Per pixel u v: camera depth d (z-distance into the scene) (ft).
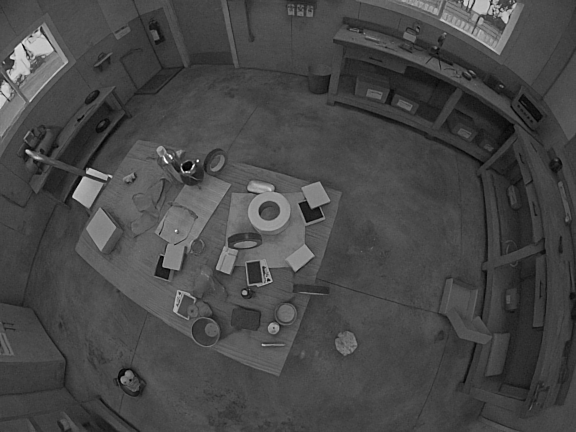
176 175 2.703
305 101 7.560
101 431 2.735
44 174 4.692
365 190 5.962
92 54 5.248
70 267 5.319
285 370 4.254
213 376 4.201
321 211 2.643
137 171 3.130
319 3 4.957
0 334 1.828
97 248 2.619
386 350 4.268
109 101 7.585
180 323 2.221
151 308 2.286
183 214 2.751
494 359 3.066
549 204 2.462
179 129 7.323
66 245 5.660
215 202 2.797
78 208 6.264
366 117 7.162
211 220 2.718
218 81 8.492
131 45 6.952
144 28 6.968
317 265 2.447
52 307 4.676
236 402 3.922
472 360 3.505
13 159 3.617
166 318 2.241
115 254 2.575
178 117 7.630
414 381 3.815
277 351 2.087
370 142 6.667
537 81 2.668
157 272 2.410
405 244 5.288
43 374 2.666
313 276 2.400
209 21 6.837
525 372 2.124
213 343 1.961
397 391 3.770
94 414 2.988
